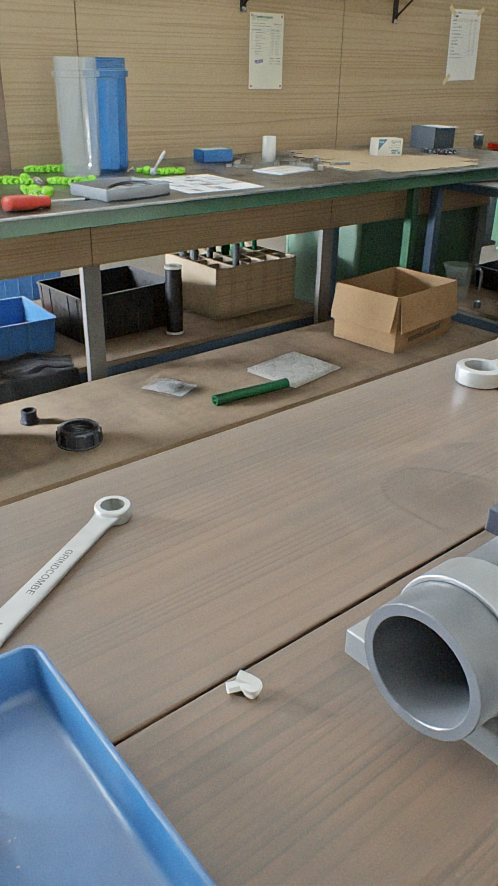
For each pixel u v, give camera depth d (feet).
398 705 1.060
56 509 1.632
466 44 9.758
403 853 0.933
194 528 1.578
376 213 9.802
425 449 1.924
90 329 7.709
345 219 9.474
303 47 8.121
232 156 7.388
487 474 1.813
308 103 8.439
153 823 0.877
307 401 7.478
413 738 1.096
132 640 1.269
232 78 7.692
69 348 8.604
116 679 1.188
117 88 6.259
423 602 0.990
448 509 1.666
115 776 0.950
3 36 6.150
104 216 5.089
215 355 8.496
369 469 1.823
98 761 0.994
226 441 1.941
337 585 1.415
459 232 11.376
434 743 1.088
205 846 0.937
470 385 2.292
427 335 9.057
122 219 5.185
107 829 0.944
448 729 0.995
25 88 6.413
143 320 9.117
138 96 7.103
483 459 1.882
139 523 1.590
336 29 8.319
